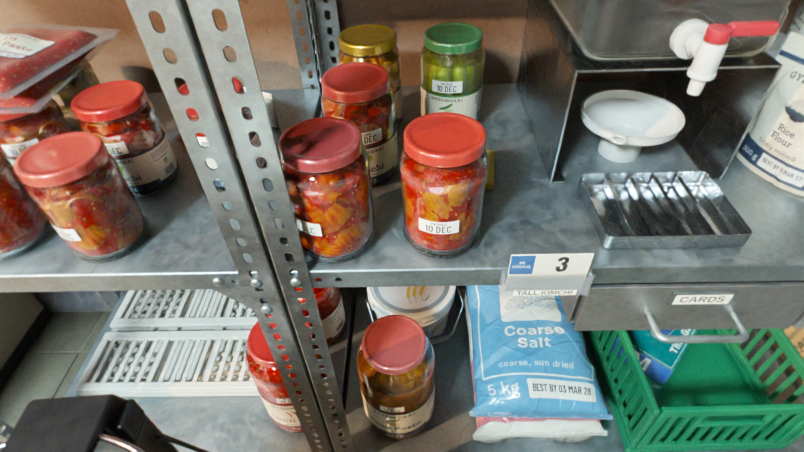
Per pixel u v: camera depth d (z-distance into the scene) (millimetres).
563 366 844
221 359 1056
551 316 908
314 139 467
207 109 384
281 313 573
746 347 976
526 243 545
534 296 943
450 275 527
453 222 489
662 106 653
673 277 526
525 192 612
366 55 635
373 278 531
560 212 582
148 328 1112
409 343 804
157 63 358
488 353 881
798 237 538
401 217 585
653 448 880
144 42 347
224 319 1104
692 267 514
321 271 525
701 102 654
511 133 715
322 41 788
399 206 600
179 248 557
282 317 579
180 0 329
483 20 784
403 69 843
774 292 539
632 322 581
